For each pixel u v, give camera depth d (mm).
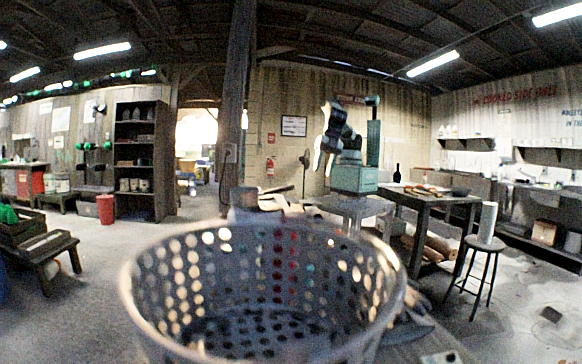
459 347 269
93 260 1630
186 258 330
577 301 743
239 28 1403
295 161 4464
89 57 3987
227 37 4472
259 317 398
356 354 135
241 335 323
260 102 4244
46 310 750
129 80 5404
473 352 851
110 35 3450
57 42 2901
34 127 2679
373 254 278
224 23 3922
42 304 773
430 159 4966
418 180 4541
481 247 1188
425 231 1644
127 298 141
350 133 1372
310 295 487
